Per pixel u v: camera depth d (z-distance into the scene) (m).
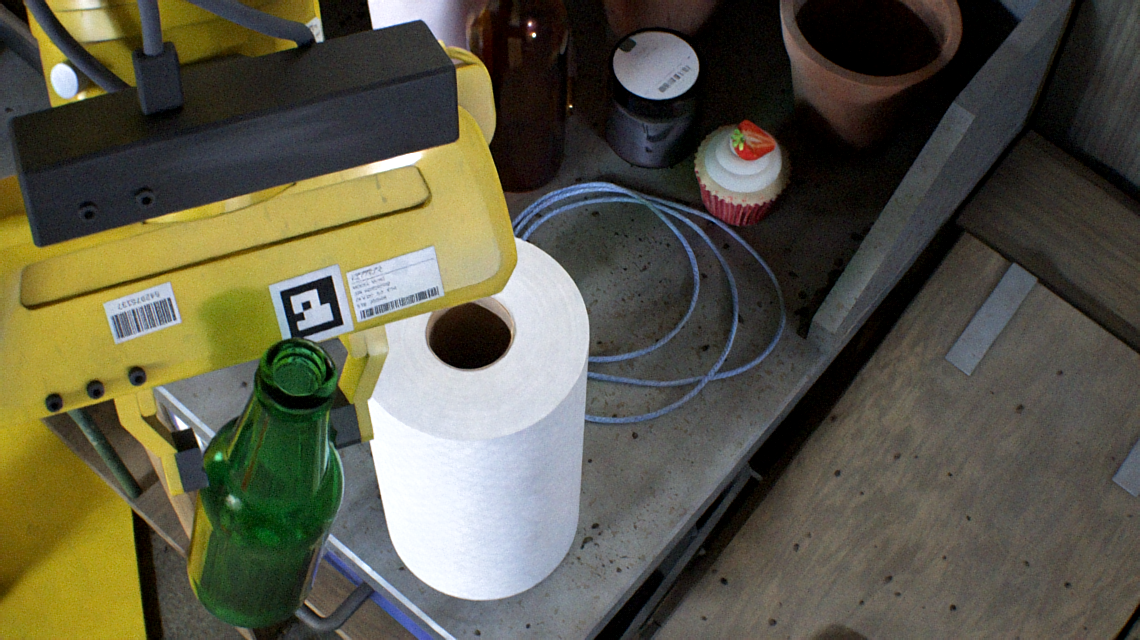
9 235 0.497
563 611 1.012
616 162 1.181
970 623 1.077
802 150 1.189
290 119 0.435
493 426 0.820
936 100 1.215
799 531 1.115
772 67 1.227
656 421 1.079
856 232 1.155
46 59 0.498
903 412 1.132
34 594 1.891
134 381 0.535
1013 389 1.126
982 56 1.187
